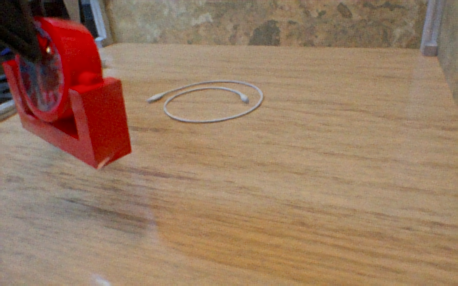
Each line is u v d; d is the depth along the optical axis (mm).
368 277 322
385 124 567
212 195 442
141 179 484
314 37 963
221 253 359
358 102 646
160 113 667
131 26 1136
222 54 978
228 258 353
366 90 690
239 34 1029
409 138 525
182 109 676
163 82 815
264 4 965
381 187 431
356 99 658
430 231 364
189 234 386
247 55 952
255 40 1022
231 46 1043
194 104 693
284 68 838
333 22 929
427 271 323
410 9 857
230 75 823
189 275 339
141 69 913
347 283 318
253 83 768
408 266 329
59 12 490
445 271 321
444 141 511
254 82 773
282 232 378
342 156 496
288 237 372
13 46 316
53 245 387
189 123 622
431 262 331
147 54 1034
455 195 409
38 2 361
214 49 1028
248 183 458
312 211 403
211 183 464
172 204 432
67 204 448
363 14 896
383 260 337
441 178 438
